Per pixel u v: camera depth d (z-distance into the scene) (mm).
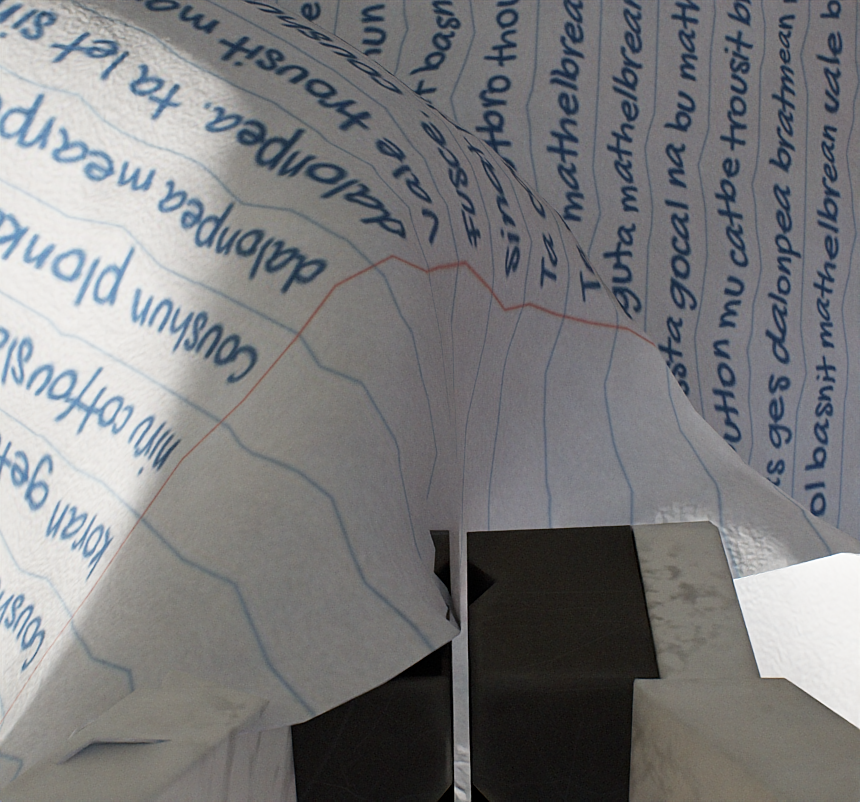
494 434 125
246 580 86
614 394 135
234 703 81
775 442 172
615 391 135
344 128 112
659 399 137
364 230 103
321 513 87
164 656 85
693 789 80
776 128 183
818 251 182
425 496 95
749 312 174
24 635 104
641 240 168
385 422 92
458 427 115
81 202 116
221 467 93
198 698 82
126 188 115
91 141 117
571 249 133
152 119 116
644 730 83
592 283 134
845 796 73
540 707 84
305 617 84
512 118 166
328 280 101
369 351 95
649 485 133
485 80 168
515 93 168
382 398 93
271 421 93
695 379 168
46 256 117
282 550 86
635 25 176
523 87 168
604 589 90
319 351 96
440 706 84
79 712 85
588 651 85
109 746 78
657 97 175
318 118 113
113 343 112
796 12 189
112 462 106
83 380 113
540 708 84
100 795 75
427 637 84
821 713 79
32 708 91
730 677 82
